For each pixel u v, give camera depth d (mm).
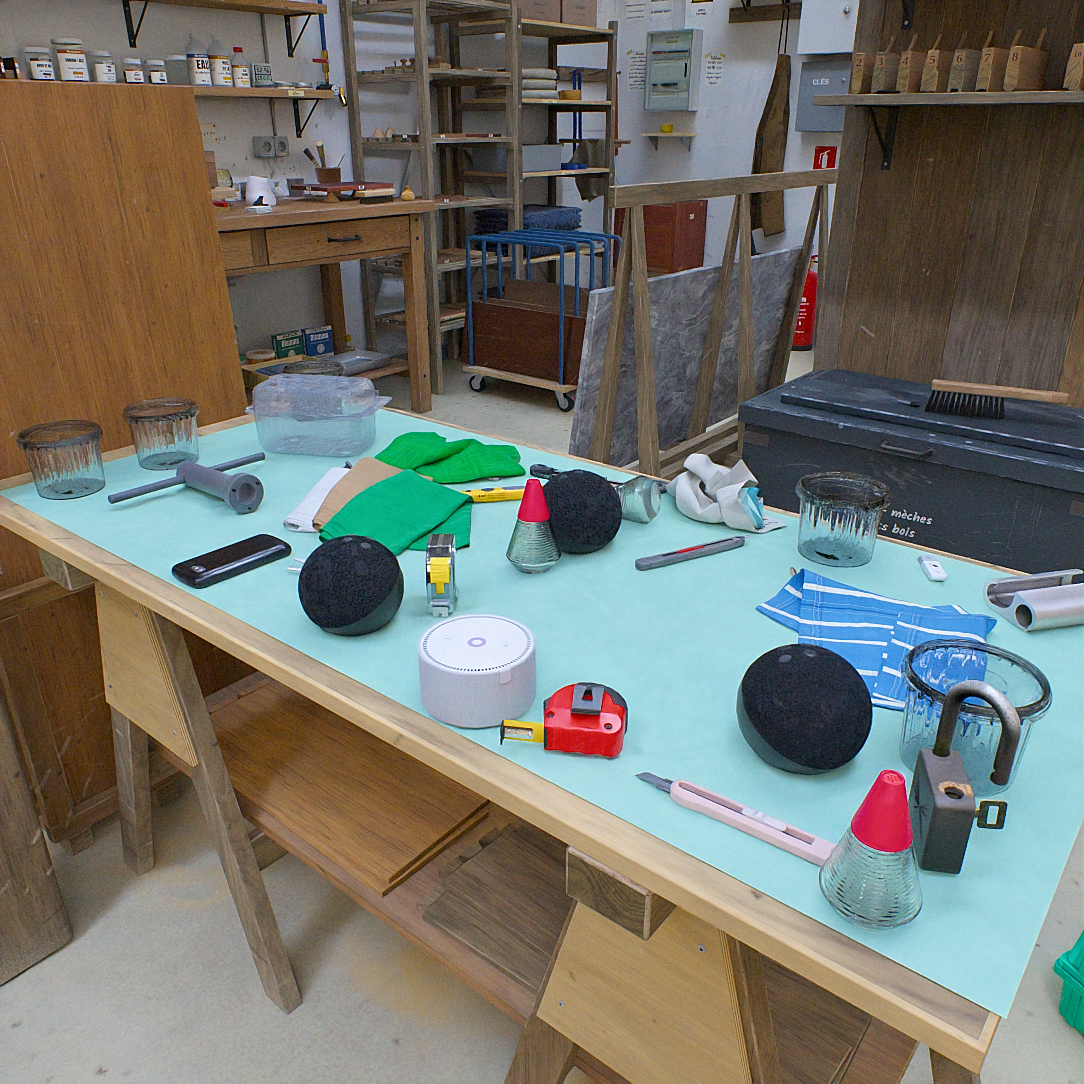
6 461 1398
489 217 4622
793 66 4742
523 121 4866
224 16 3478
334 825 1219
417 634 864
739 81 4943
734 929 563
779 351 3378
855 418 2197
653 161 5415
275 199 3387
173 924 1433
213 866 1544
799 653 671
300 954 1381
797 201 4956
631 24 5224
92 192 1411
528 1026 890
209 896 1485
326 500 1092
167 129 1479
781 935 546
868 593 890
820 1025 962
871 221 2456
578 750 692
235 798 1220
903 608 877
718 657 827
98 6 3133
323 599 825
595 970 774
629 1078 795
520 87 4168
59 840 1537
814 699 643
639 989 745
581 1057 940
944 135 2280
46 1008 1297
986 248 2303
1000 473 1970
